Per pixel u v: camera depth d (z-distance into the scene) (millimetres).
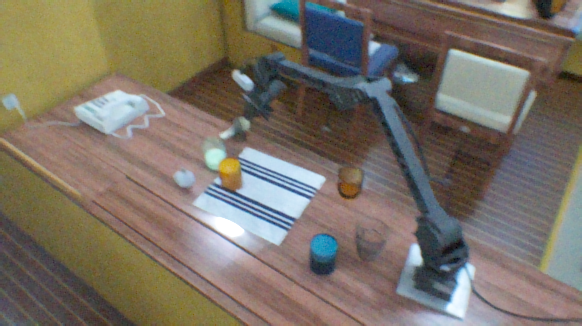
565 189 2501
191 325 1380
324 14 2383
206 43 3243
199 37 3158
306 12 2443
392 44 3739
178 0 2863
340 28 2374
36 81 1569
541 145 2779
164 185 1356
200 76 3325
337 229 1228
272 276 1119
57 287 2064
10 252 2210
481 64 2024
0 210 2388
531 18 2442
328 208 1284
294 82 3309
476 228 2302
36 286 2069
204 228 1233
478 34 2602
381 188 2516
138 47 2750
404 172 1018
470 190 2500
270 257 1161
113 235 1324
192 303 1238
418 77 3362
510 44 2527
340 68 2623
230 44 3395
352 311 1048
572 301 1063
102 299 2018
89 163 1430
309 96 3187
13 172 1653
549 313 1041
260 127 2929
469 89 2146
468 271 1088
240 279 1114
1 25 1401
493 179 2563
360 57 2426
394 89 3245
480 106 2173
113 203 1303
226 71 3442
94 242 1519
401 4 2780
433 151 2744
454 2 2616
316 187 1344
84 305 1996
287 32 3003
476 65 2042
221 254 1169
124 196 1324
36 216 1876
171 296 1326
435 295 1054
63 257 2052
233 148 1480
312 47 2587
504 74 1989
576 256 2164
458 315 1025
